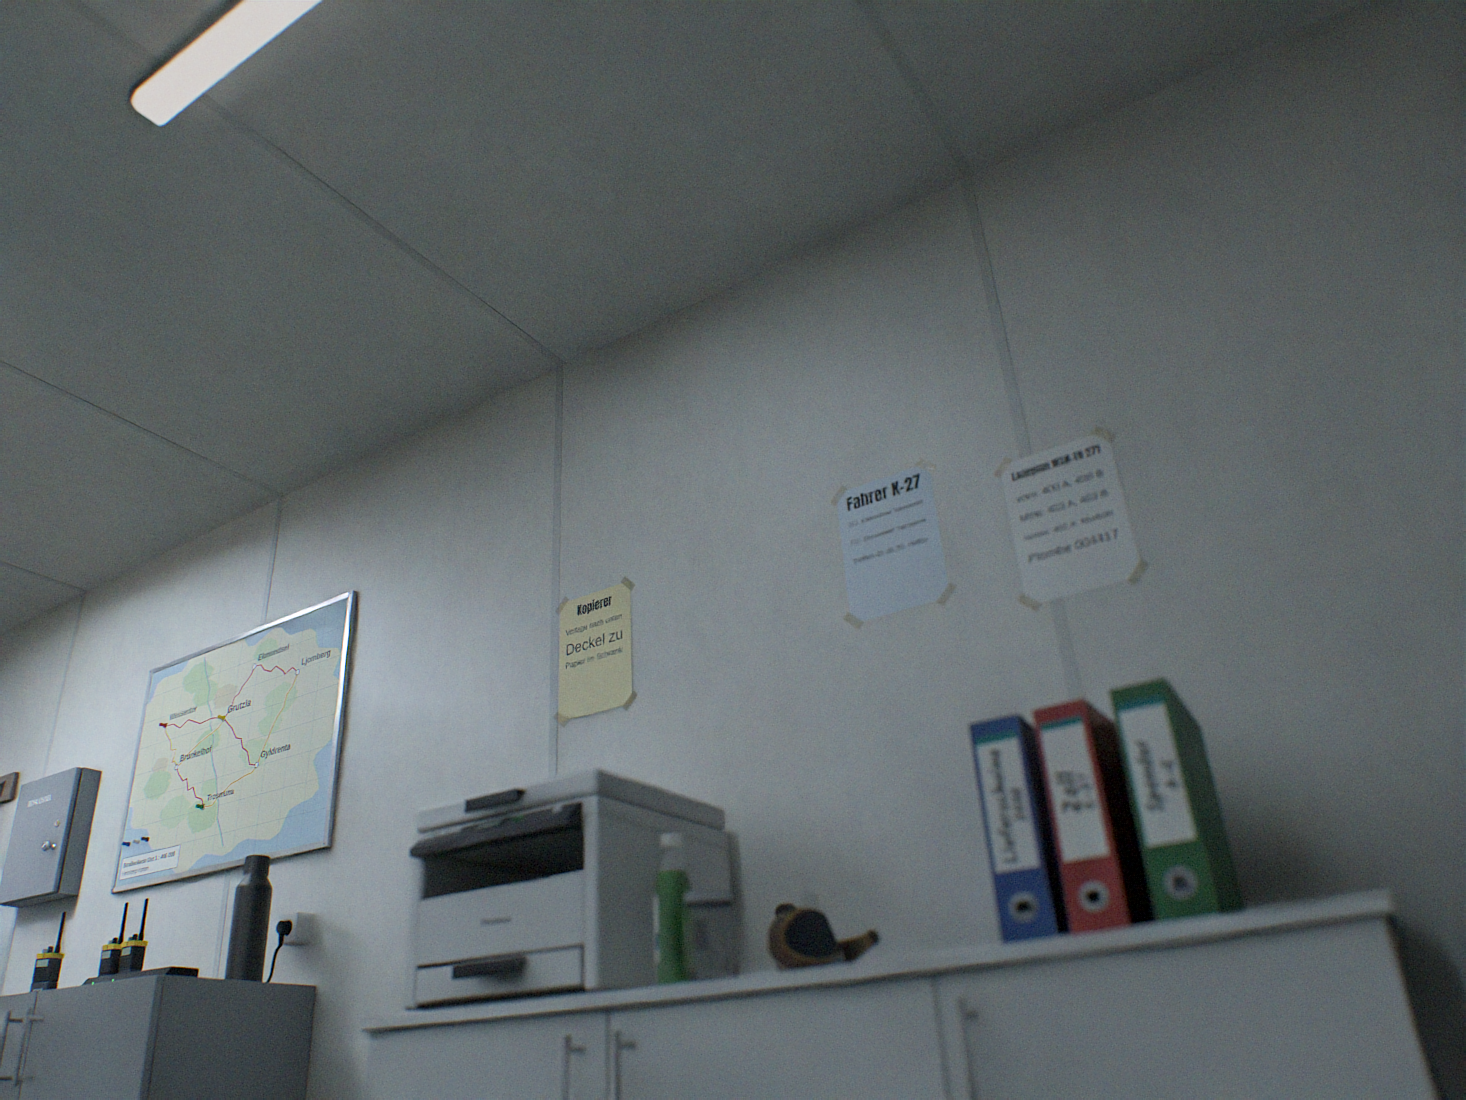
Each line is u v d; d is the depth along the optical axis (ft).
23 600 13.268
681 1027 5.045
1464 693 5.057
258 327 8.925
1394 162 6.168
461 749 8.588
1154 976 4.049
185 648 11.391
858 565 7.185
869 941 5.666
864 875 6.390
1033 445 6.808
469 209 7.893
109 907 10.485
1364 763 5.187
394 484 10.368
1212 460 6.146
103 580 12.897
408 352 9.347
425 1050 5.819
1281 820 5.298
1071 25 6.741
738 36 6.707
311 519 10.939
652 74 6.928
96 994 7.737
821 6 6.544
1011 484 6.784
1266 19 6.745
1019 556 6.579
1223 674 5.700
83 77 6.642
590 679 8.103
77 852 10.965
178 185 7.497
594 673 8.102
